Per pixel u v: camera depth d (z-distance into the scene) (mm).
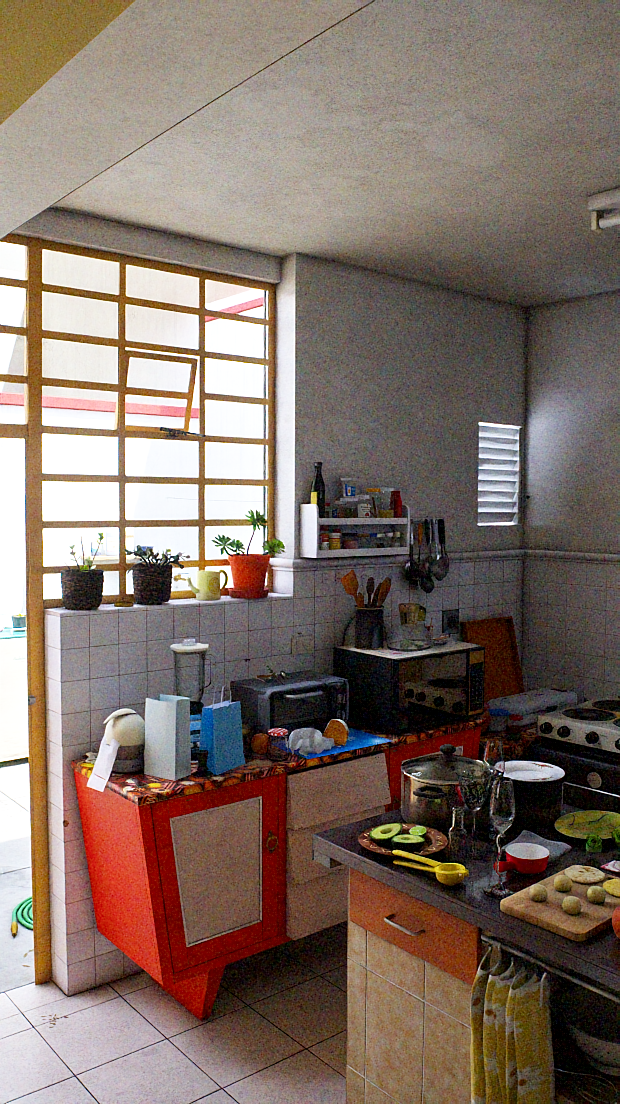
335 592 3694
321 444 3623
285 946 3379
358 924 2186
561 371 4284
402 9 1739
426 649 3465
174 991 3002
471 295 4167
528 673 4478
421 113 2222
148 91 842
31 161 1016
